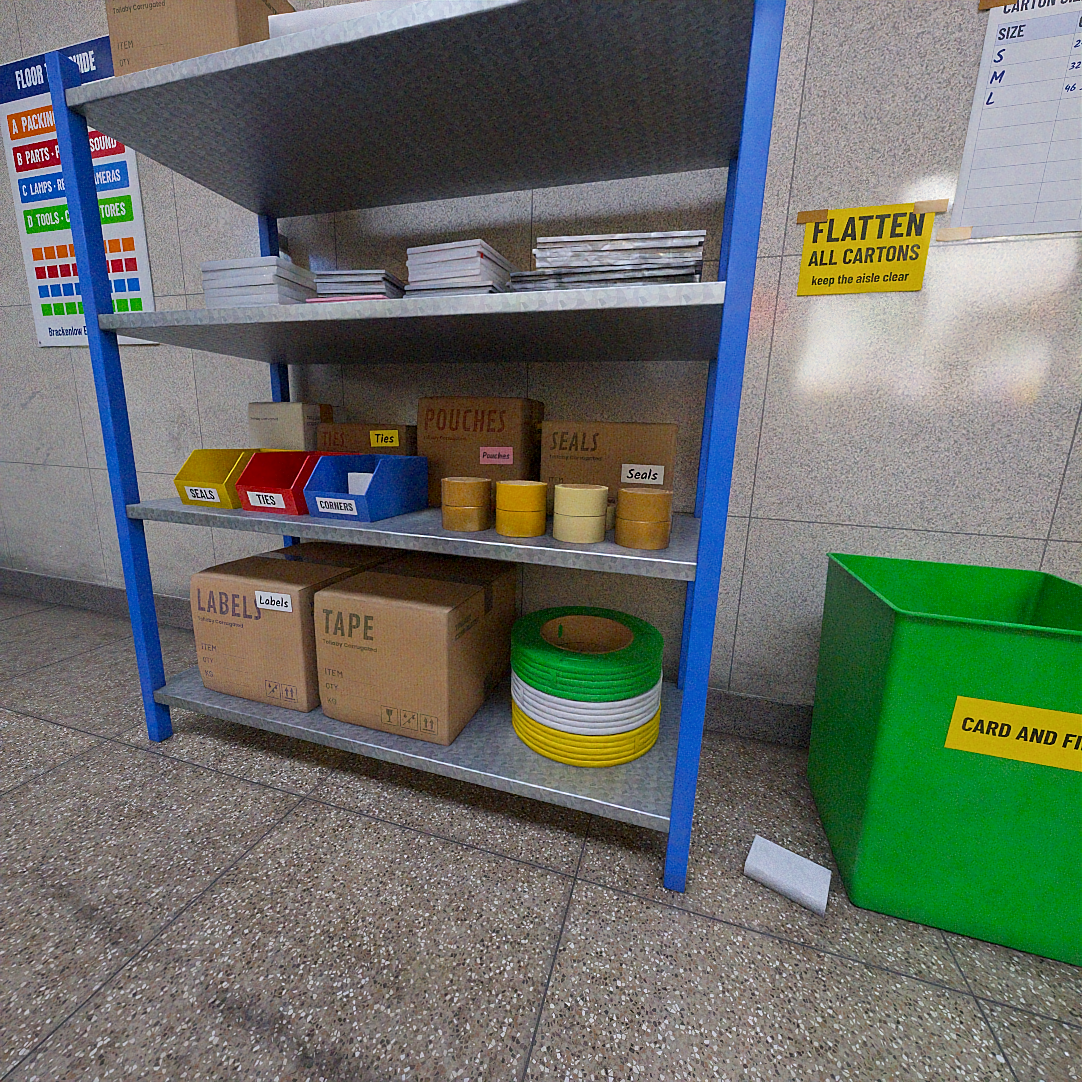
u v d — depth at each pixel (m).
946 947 0.765
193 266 1.539
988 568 0.980
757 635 1.245
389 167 1.082
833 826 0.933
